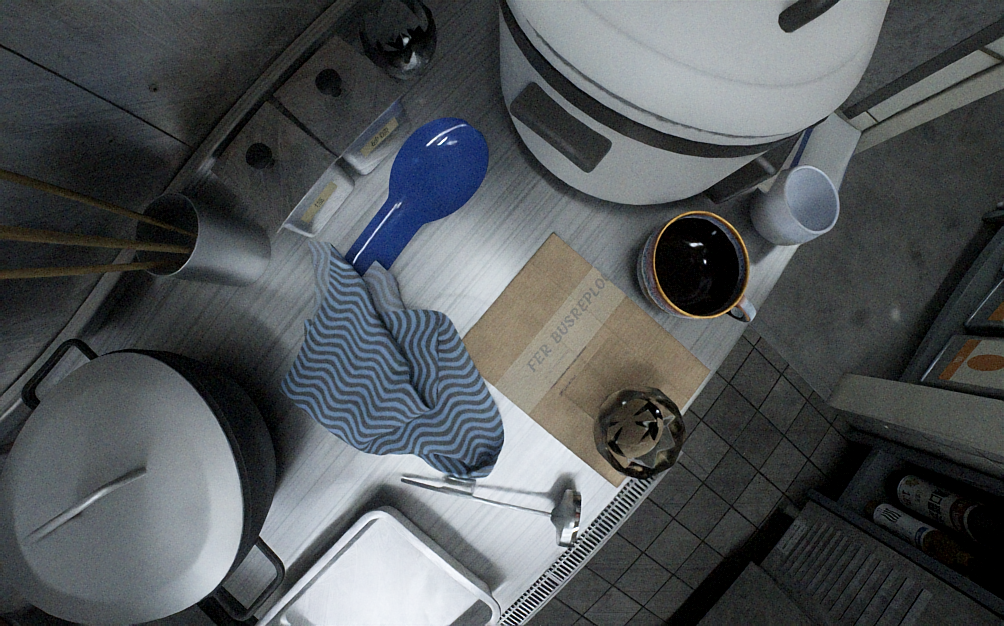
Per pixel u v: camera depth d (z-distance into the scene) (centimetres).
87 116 24.9
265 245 41.3
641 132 24.4
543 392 40.7
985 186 124.7
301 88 36.0
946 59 32.4
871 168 125.4
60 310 32.7
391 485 40.4
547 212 42.7
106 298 34.5
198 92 31.4
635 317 41.3
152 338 41.8
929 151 126.0
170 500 28.0
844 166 42.4
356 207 42.9
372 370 39.9
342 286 41.1
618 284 42.1
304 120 35.7
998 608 70.1
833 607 78.9
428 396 38.9
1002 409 74.7
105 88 24.6
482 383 40.5
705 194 39.2
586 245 42.4
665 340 41.1
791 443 117.8
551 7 21.0
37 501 28.2
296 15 34.3
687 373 40.8
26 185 22.4
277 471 40.5
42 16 20.4
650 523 116.1
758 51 19.0
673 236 40.7
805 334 120.5
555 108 27.5
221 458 29.3
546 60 24.2
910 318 120.6
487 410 40.5
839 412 116.6
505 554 39.7
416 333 40.1
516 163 43.2
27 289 29.1
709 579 114.0
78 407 29.0
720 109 20.7
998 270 112.0
